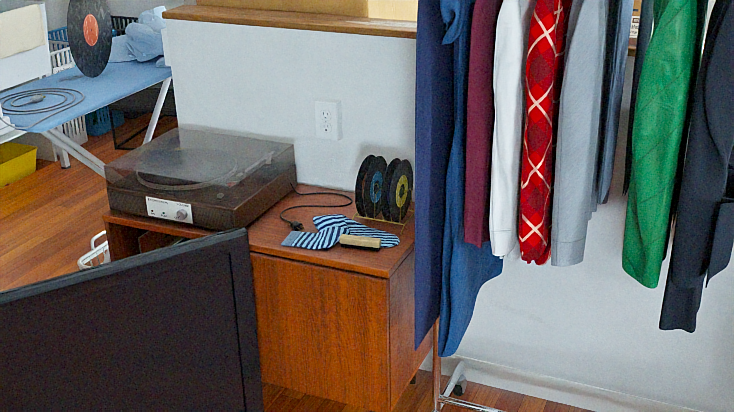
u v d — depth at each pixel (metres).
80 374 1.991
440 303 2.045
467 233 1.805
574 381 2.466
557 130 1.734
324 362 2.245
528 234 1.745
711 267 1.583
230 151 2.657
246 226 2.300
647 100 1.530
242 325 2.183
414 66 2.278
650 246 1.639
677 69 1.487
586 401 2.467
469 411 2.483
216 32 2.500
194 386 2.181
